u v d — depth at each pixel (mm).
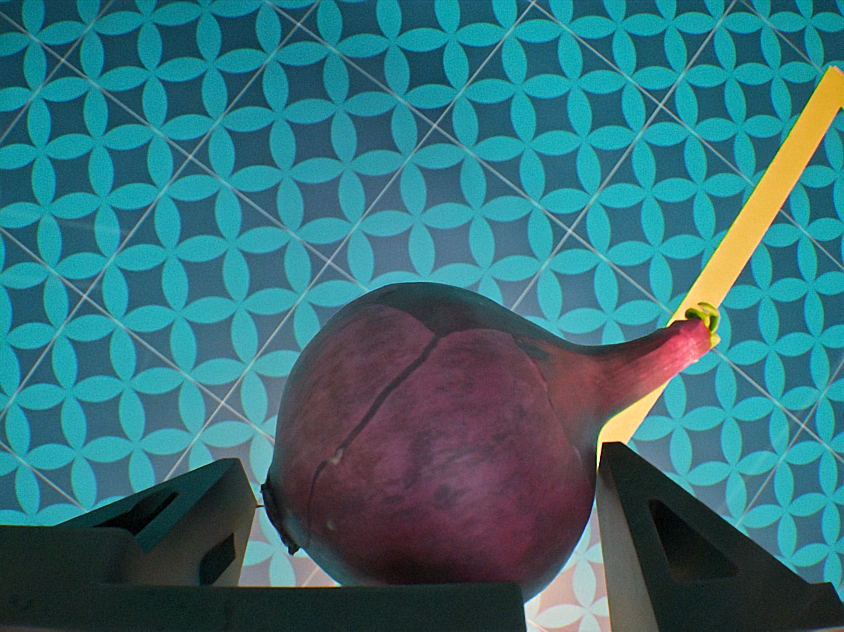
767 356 386
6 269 348
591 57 377
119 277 354
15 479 348
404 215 367
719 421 384
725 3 385
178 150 357
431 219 369
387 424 100
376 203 366
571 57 376
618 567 112
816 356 389
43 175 350
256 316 360
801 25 390
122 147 354
